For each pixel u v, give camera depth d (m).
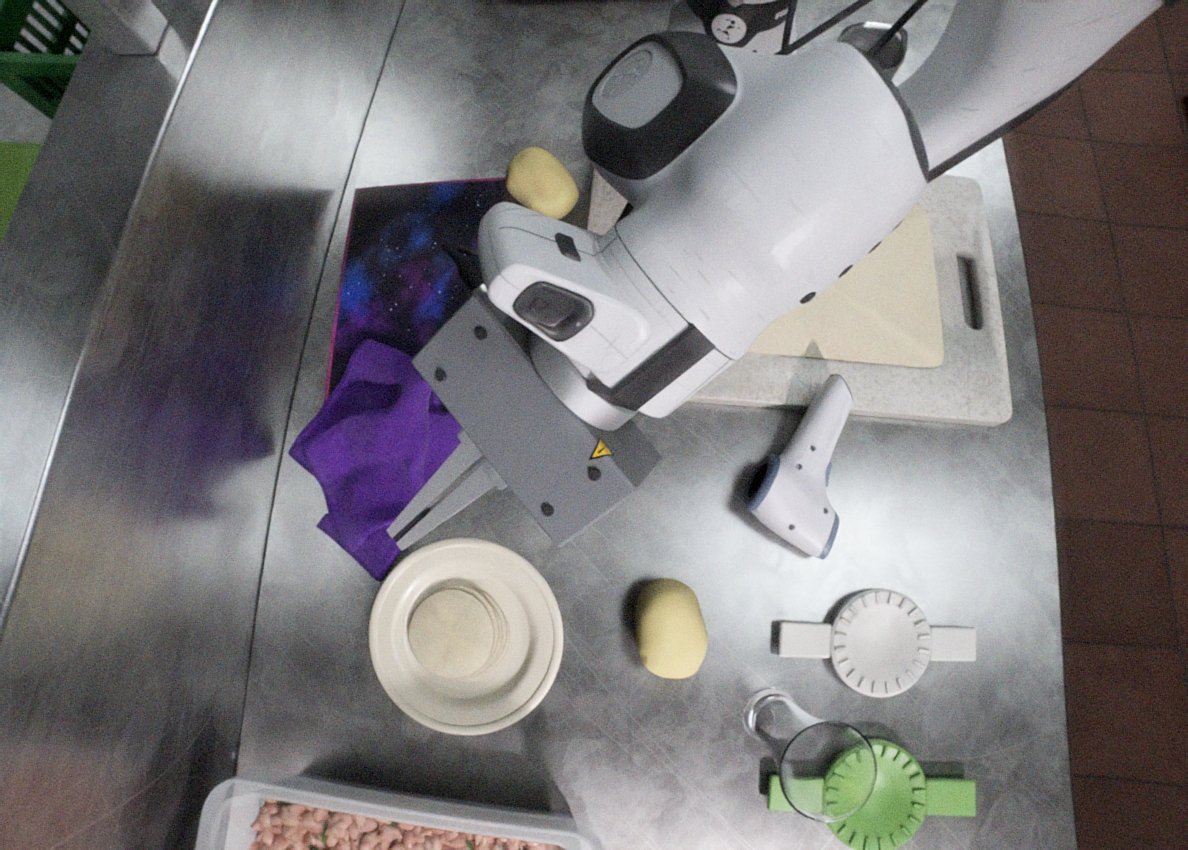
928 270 0.579
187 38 0.391
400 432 0.539
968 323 0.589
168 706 0.416
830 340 0.563
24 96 0.626
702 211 0.231
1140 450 1.337
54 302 0.338
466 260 0.619
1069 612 1.249
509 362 0.285
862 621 0.515
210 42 0.402
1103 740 1.177
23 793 0.307
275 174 0.513
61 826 0.331
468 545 0.529
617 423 0.294
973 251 0.589
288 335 0.572
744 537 0.544
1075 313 1.433
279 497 0.565
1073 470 1.331
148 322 0.381
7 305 0.339
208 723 0.464
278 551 0.552
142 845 0.393
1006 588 0.522
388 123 0.674
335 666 0.524
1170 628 1.231
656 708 0.509
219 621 0.481
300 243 0.574
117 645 0.367
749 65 0.246
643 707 0.509
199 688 0.453
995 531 0.536
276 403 0.561
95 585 0.348
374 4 0.650
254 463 0.529
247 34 0.441
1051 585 0.520
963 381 0.553
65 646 0.327
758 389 0.557
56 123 0.376
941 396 0.550
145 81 0.382
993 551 0.531
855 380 0.557
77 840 0.342
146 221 0.367
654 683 0.514
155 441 0.397
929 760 0.487
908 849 0.469
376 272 0.620
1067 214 1.509
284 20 0.486
